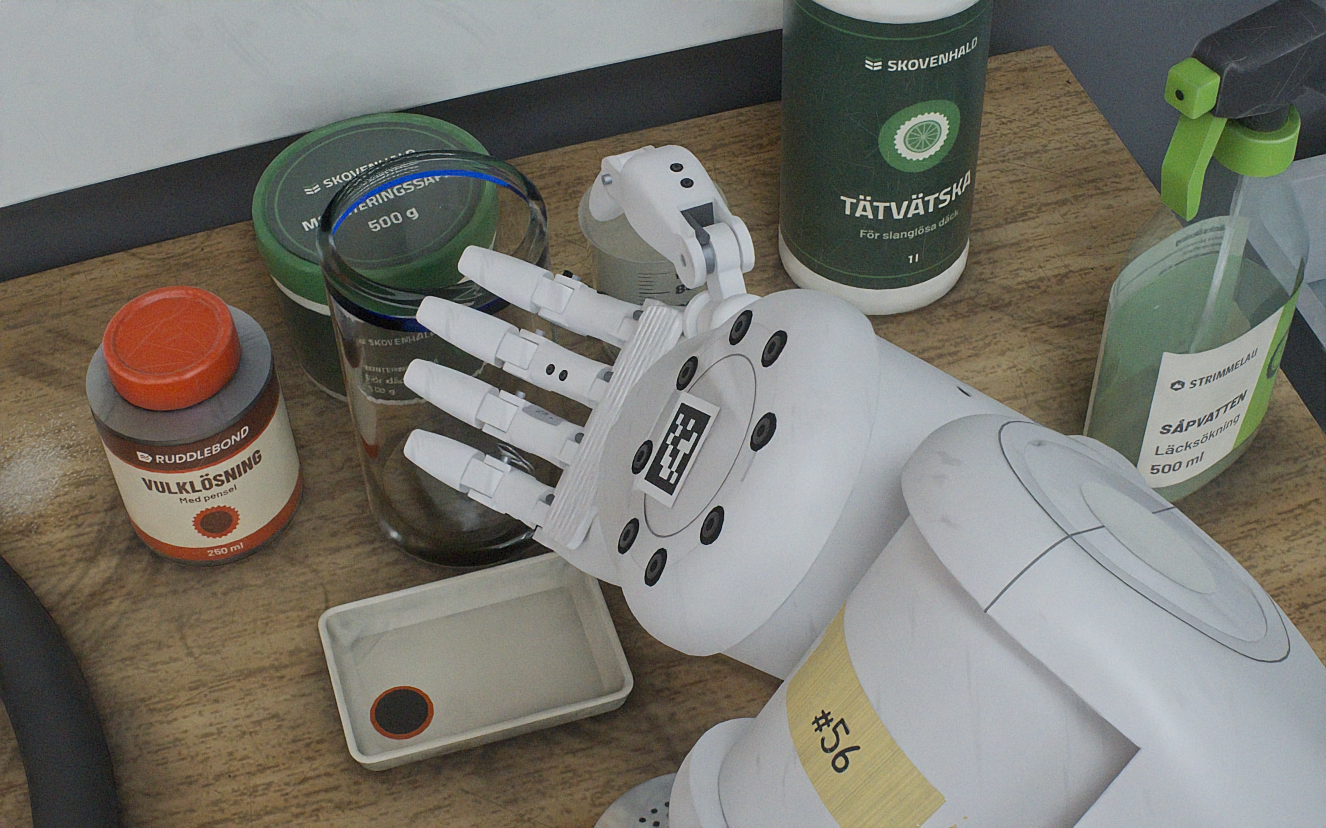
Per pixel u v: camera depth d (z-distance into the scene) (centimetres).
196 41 81.0
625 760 72.3
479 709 73.6
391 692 74.1
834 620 34.5
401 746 72.5
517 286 61.2
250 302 89.4
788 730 33.8
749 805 33.9
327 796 71.5
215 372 73.4
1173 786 29.0
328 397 85.2
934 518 31.5
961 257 87.8
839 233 84.2
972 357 85.7
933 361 85.6
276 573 78.7
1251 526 78.8
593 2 86.0
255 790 71.7
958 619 31.3
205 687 74.9
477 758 72.5
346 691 73.8
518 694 74.0
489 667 74.9
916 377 38.4
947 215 84.1
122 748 73.0
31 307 89.7
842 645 33.4
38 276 91.1
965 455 32.2
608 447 45.8
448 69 86.2
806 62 79.0
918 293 86.7
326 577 78.5
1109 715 29.4
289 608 77.5
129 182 91.9
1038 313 87.4
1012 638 30.7
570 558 54.1
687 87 98.5
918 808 31.6
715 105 99.9
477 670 74.8
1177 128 67.1
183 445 73.3
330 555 79.3
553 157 95.5
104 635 76.7
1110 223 91.3
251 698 74.6
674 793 35.3
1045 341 86.2
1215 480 80.5
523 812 70.9
